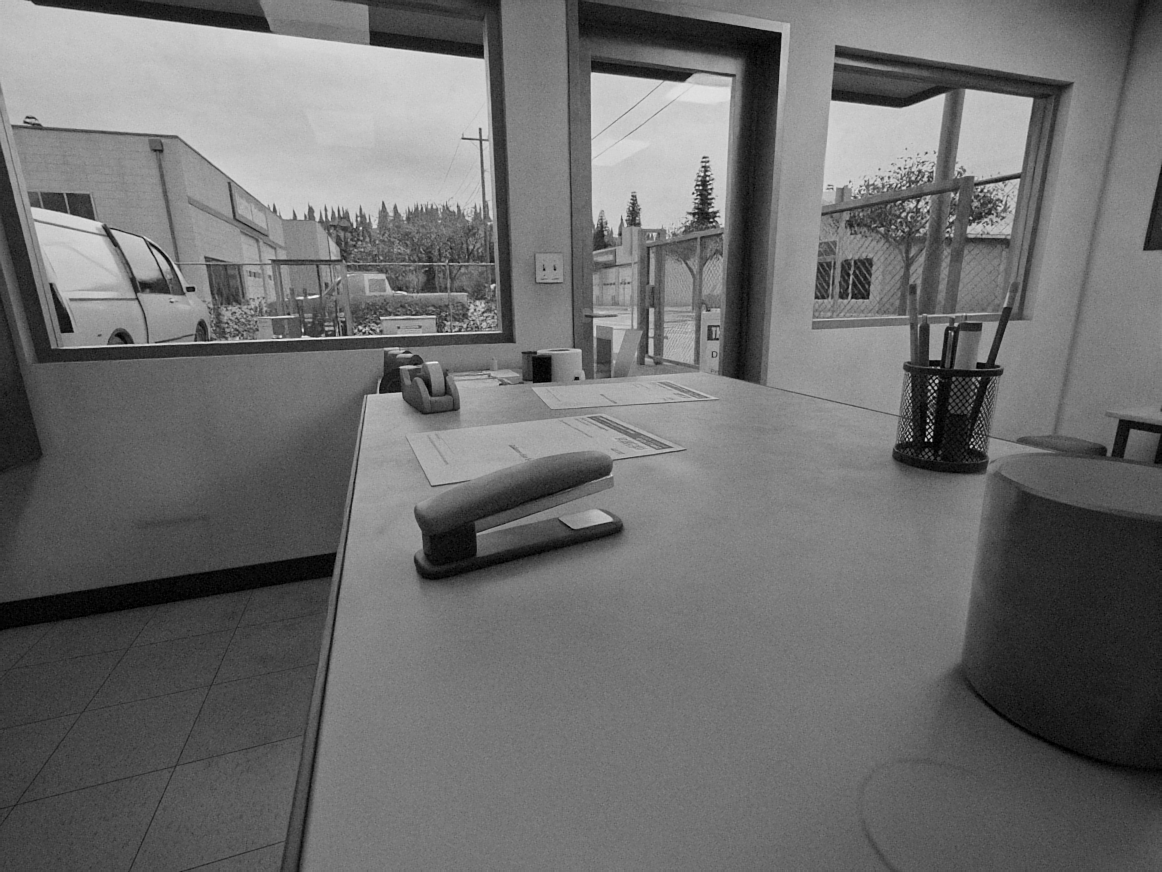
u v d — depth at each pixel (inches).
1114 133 123.99
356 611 12.19
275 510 83.75
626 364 51.95
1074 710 7.97
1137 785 7.64
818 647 10.69
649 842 6.95
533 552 14.60
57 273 223.13
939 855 6.74
